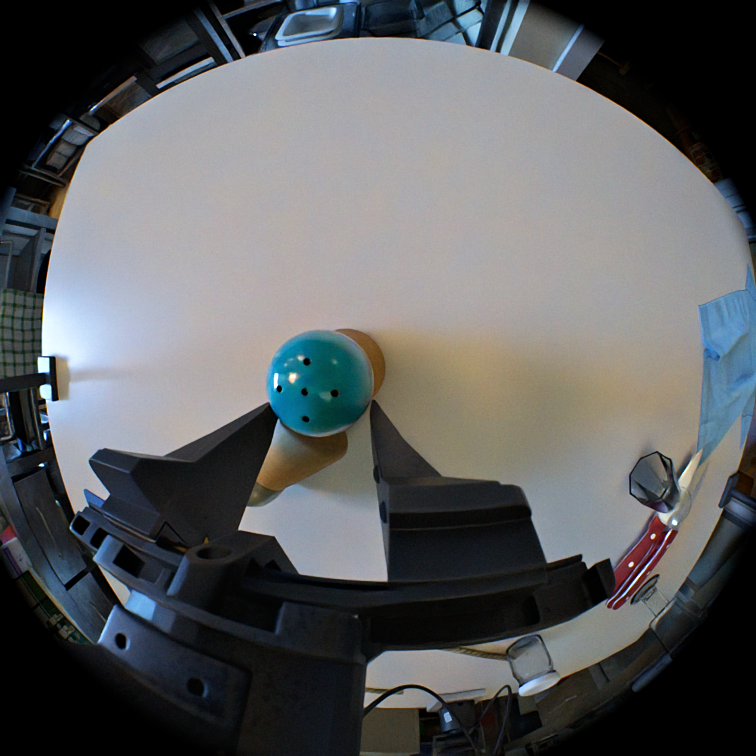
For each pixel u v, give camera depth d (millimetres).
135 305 172
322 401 82
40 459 363
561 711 274
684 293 139
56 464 544
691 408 152
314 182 153
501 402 165
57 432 205
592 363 157
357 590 50
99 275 171
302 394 82
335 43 126
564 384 161
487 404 166
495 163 143
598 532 175
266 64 133
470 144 142
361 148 147
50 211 958
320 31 269
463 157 144
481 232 152
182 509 65
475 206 149
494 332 160
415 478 64
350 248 158
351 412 88
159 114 143
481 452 170
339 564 190
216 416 178
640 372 154
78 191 158
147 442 188
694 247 128
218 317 169
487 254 153
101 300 174
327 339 87
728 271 120
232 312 168
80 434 198
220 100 142
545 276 152
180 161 153
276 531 189
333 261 160
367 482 178
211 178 155
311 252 160
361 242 157
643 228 136
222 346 171
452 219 152
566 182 139
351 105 141
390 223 155
